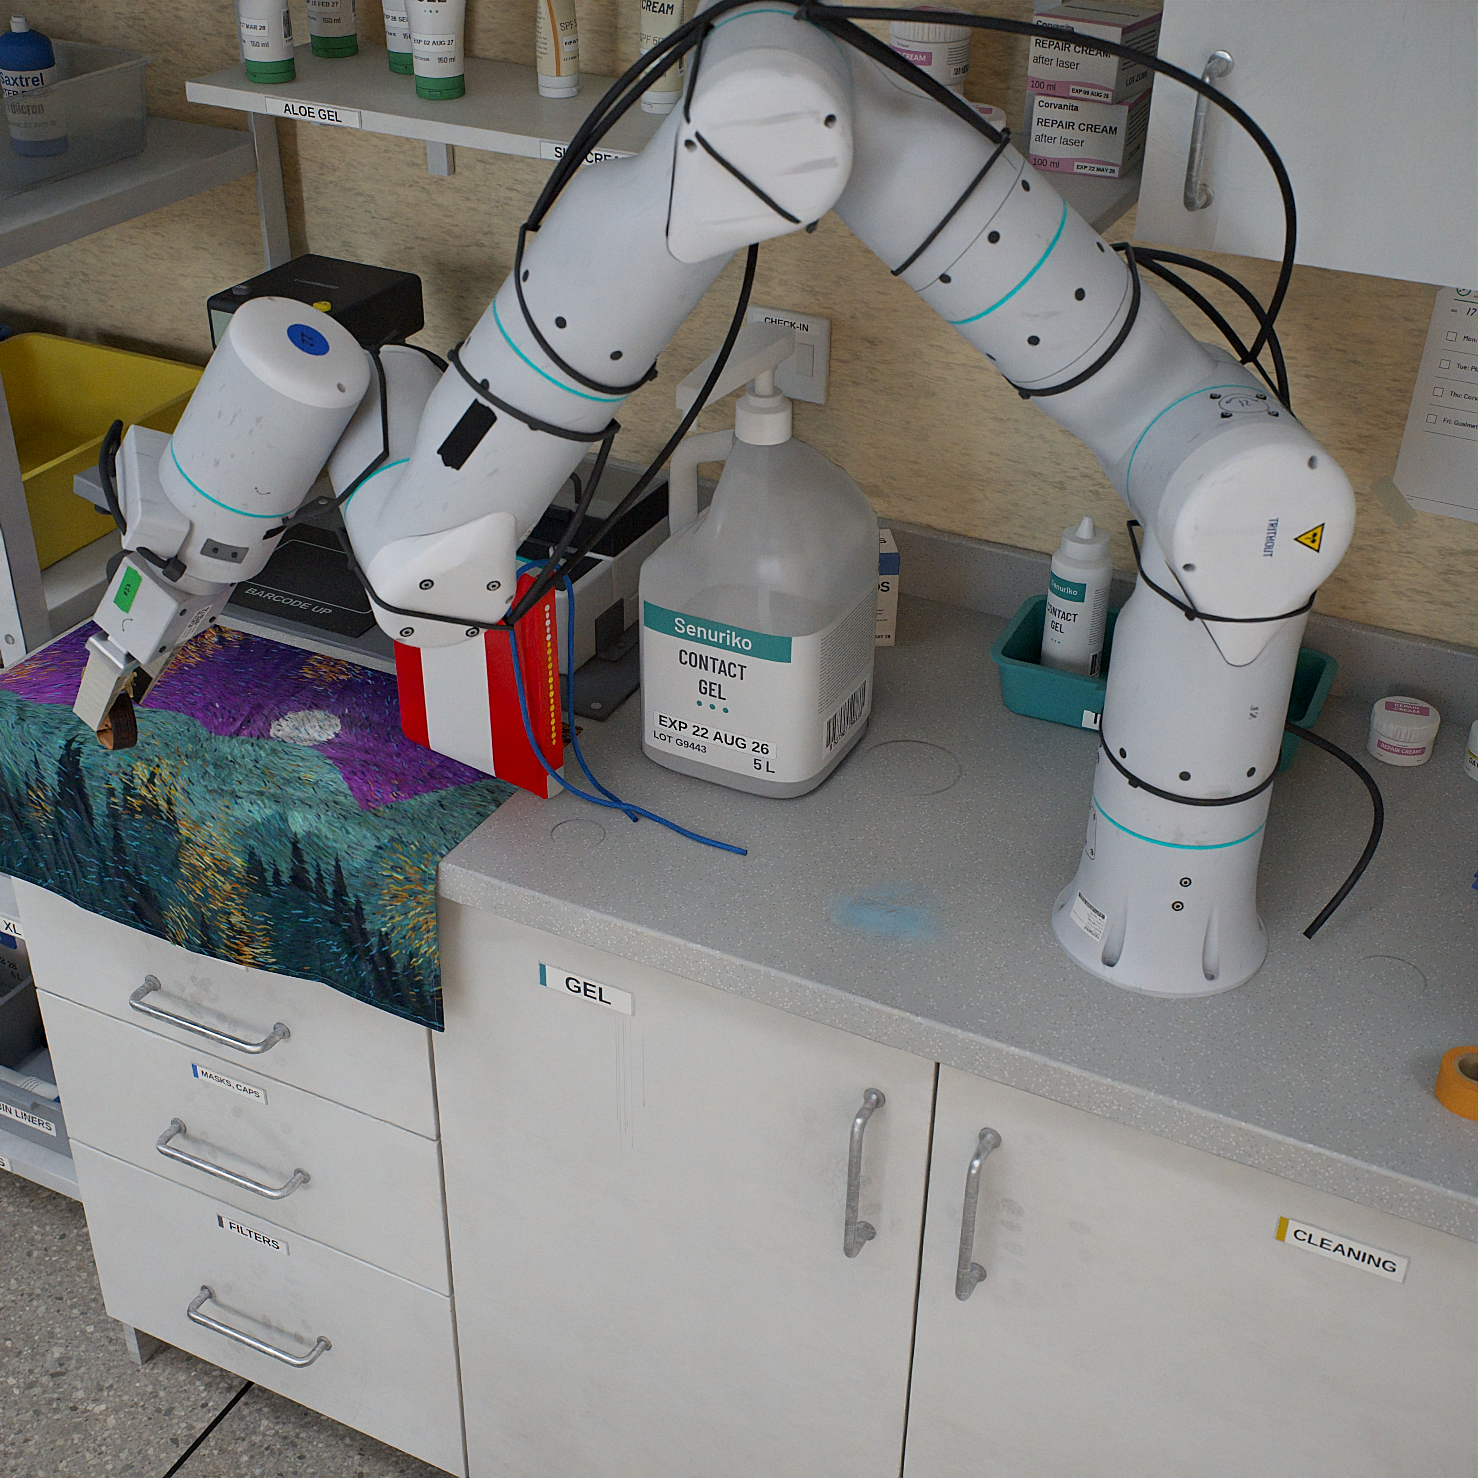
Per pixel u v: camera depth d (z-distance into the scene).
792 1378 1.689
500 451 1.237
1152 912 1.400
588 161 1.634
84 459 1.964
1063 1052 1.364
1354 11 1.289
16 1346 2.270
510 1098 1.685
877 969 1.439
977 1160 1.424
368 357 1.375
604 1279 1.744
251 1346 2.000
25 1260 2.380
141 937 1.820
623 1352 1.782
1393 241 1.345
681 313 1.189
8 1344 2.272
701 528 1.552
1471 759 1.666
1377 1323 1.365
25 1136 2.361
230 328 1.288
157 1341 2.263
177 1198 2.005
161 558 1.357
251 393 1.283
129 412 2.204
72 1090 1.999
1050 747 1.705
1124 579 1.829
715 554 1.534
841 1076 1.490
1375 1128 1.304
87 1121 2.014
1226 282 1.326
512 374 1.207
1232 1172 1.360
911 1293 1.569
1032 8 1.640
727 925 1.482
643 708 1.645
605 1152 1.661
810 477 1.540
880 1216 1.543
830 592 1.540
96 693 1.484
